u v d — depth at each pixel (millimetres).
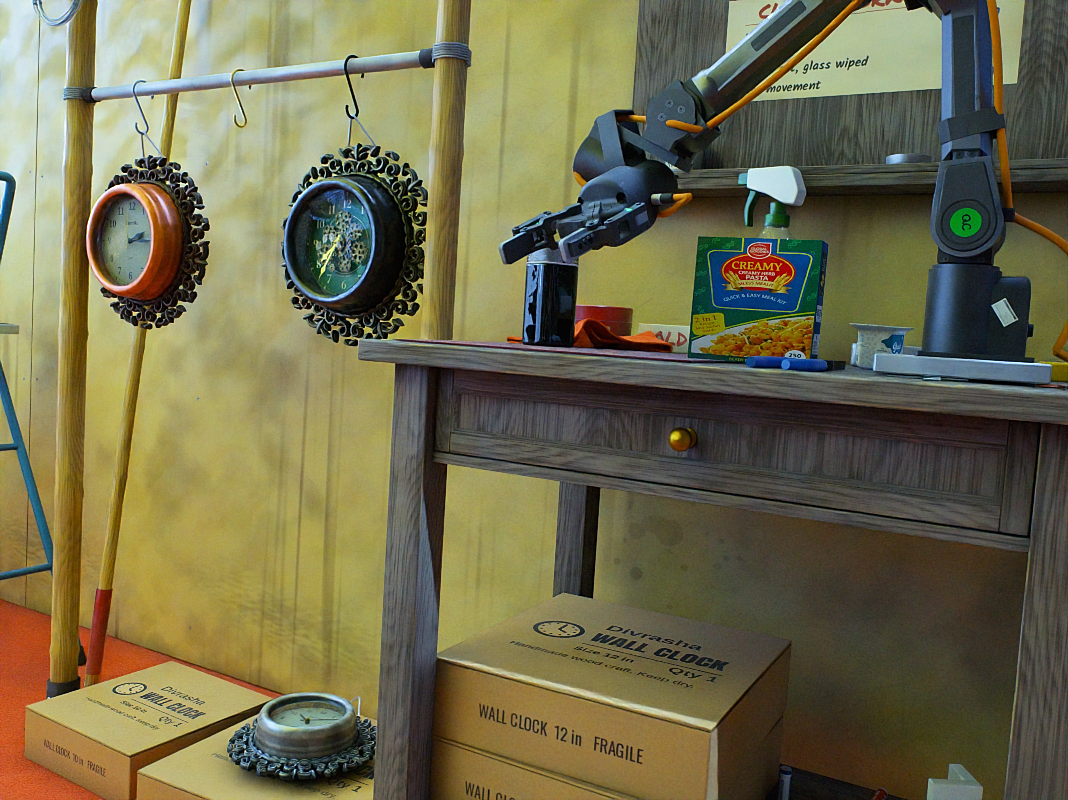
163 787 1370
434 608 1097
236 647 2001
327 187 1329
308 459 1882
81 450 1695
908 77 1290
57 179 2261
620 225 913
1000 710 1268
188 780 1374
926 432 804
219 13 1970
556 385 983
